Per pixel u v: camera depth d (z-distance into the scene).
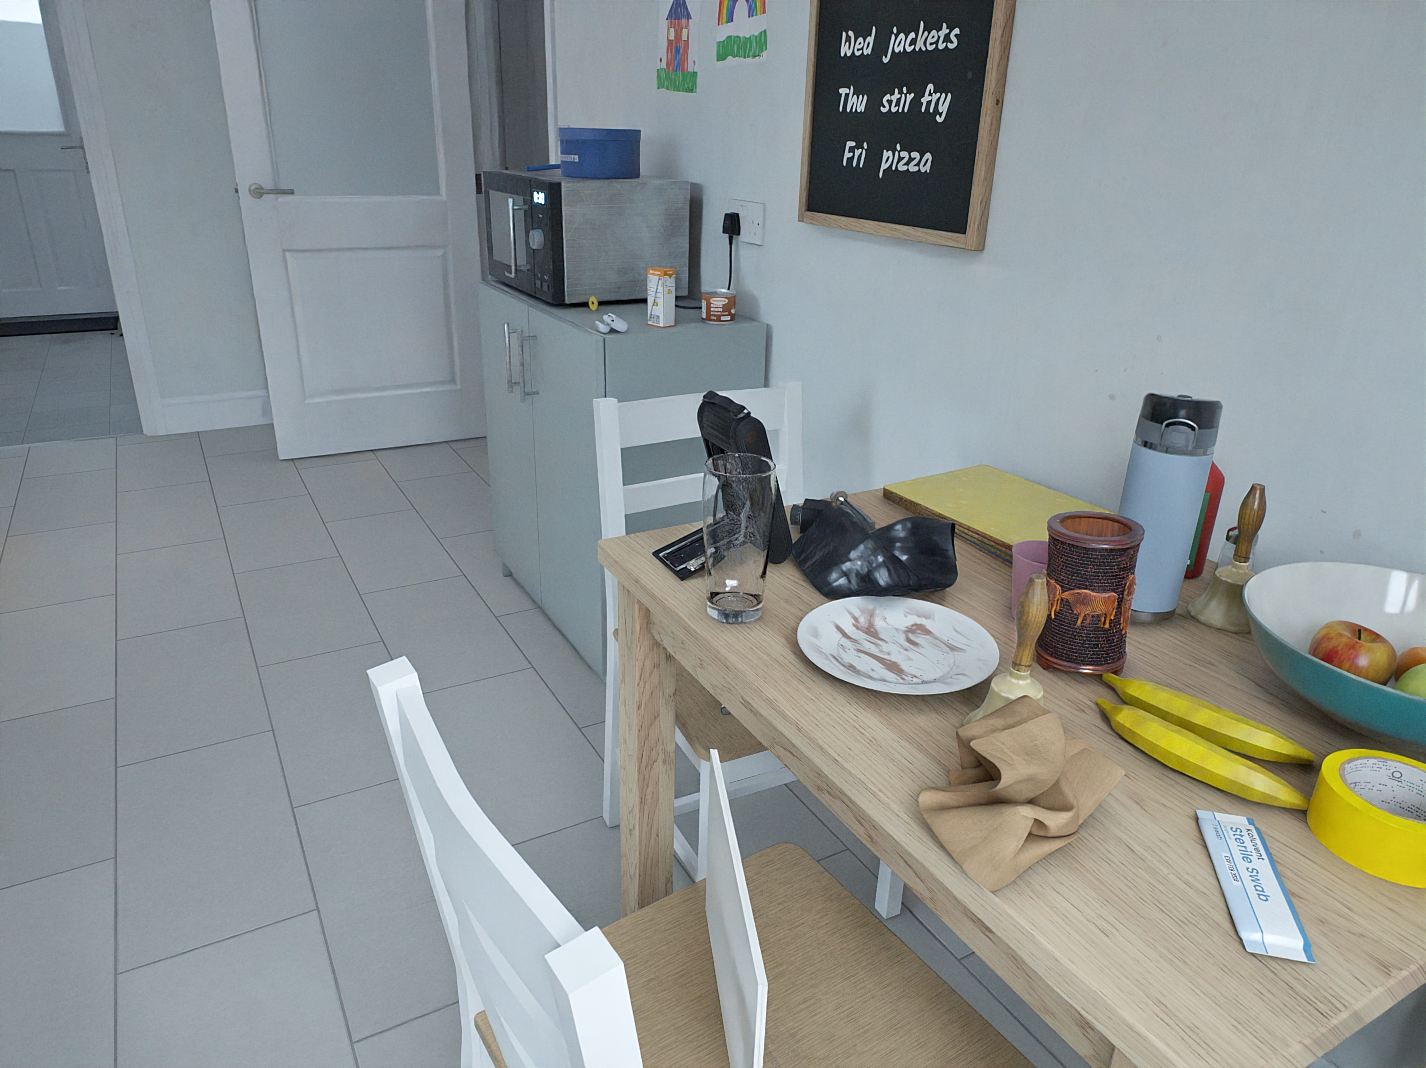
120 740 2.097
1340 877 0.723
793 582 1.168
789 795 1.983
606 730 1.792
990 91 1.461
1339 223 1.090
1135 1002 0.614
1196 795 0.809
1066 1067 1.420
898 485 1.426
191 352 4.035
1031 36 1.410
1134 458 1.045
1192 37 1.202
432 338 3.901
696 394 1.655
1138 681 0.922
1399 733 0.821
